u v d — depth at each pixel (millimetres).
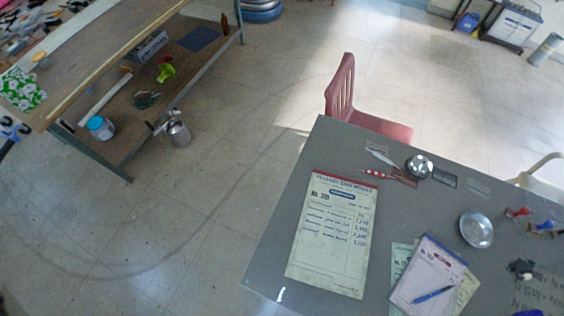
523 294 496
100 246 1380
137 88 1808
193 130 1837
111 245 1385
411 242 590
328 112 915
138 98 1710
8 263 1286
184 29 2224
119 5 1411
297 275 536
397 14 2712
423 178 666
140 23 1268
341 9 2757
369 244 567
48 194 1562
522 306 481
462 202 640
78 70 1072
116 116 1661
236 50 2350
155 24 1254
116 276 1290
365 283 544
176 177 1628
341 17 2658
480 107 1924
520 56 2344
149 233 1427
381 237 600
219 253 1366
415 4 2864
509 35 2273
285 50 2334
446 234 595
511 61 2285
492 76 2143
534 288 499
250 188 1579
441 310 486
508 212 598
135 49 2078
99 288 1250
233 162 1683
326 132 776
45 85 1029
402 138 1256
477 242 572
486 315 483
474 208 629
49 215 1479
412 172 667
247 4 2442
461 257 562
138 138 1553
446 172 691
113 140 1549
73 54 1148
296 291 540
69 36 1243
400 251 575
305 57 2272
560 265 519
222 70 2195
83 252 1357
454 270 530
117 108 1703
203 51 2025
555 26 2081
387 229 610
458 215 621
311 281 528
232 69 2199
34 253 1336
